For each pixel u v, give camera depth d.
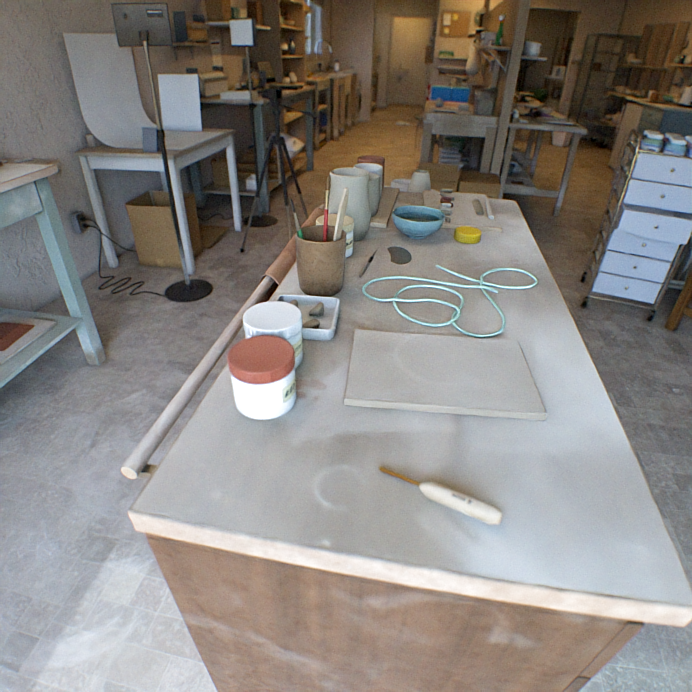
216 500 0.453
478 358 0.650
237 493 0.461
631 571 0.394
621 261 2.362
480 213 1.204
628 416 1.805
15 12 1.990
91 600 1.154
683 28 5.033
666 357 2.167
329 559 0.415
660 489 1.496
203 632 0.600
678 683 1.003
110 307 2.461
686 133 4.551
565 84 7.777
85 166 2.527
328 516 0.441
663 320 2.476
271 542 0.418
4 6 1.928
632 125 5.227
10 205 1.452
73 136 2.496
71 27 2.342
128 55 2.777
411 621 0.469
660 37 5.676
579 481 0.481
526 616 0.424
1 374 1.538
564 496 0.464
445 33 7.684
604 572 0.394
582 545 0.417
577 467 0.498
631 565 0.399
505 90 3.524
